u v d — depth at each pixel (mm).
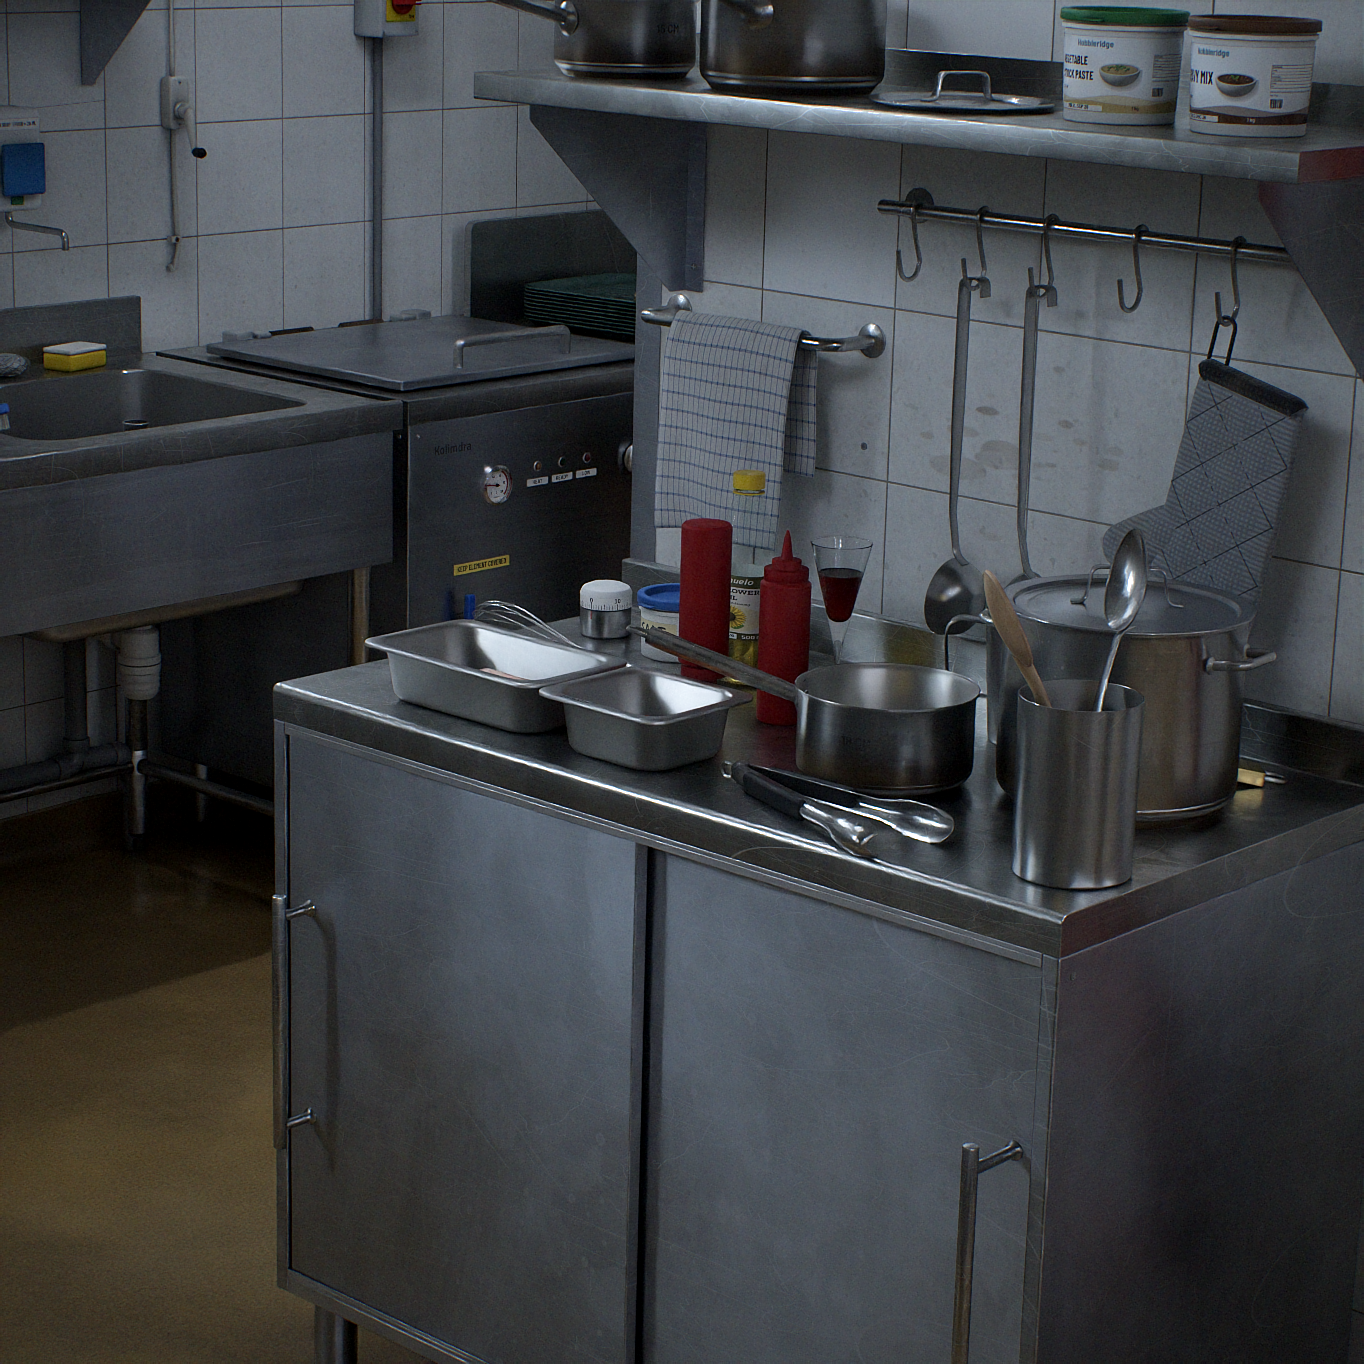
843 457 3706
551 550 5529
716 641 3427
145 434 4863
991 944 2897
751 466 3681
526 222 6229
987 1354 3021
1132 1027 2959
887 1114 3057
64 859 5720
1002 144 3106
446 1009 3437
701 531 3393
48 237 5474
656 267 3780
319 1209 3649
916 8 3524
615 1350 3344
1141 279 3331
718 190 3768
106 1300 4012
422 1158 3508
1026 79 3434
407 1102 3510
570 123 3629
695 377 3719
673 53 3531
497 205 6246
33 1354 3865
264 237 5827
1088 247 3422
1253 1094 3150
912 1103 3032
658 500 3797
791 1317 3192
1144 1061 2986
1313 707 3326
